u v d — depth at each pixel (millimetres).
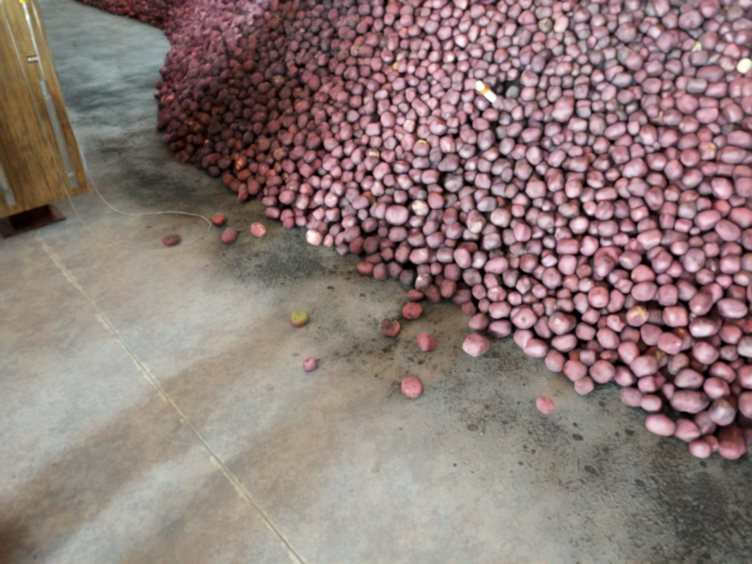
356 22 3299
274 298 2287
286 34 3602
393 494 1553
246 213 2882
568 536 1463
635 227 2116
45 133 2427
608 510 1530
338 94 3001
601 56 2520
